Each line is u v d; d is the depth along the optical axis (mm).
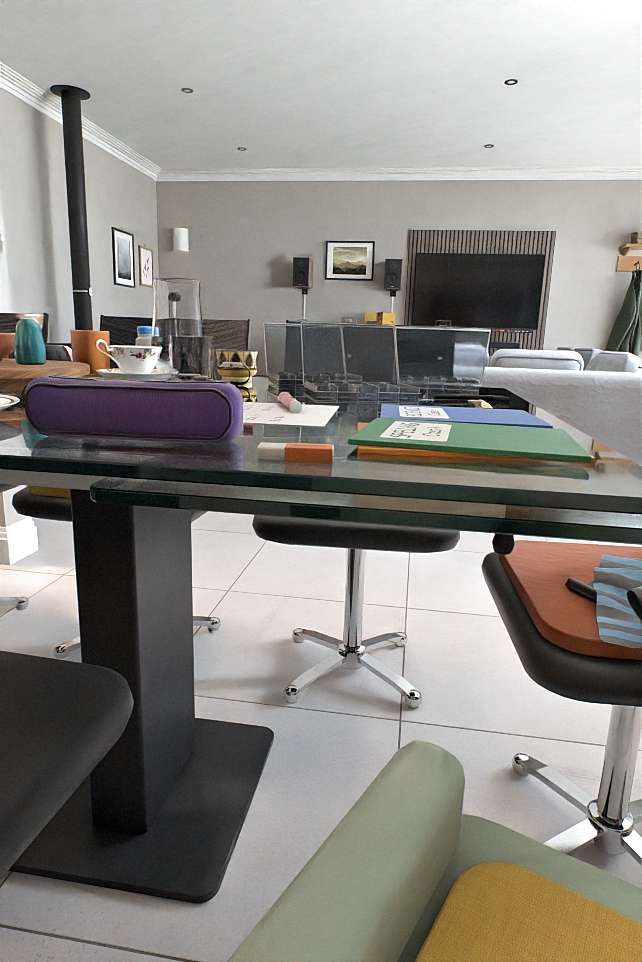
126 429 531
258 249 6260
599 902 305
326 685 1503
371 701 1443
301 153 5441
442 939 271
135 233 5904
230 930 877
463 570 2291
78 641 1590
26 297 4349
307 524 1273
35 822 508
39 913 893
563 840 992
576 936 274
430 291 5990
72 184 4288
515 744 1306
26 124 4225
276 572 2211
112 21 3228
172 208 6302
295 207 6113
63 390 533
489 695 1484
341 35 3295
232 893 935
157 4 3046
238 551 2412
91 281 5183
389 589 2094
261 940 215
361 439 539
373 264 6099
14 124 4105
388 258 6084
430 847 274
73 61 3727
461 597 2048
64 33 3377
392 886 245
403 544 1253
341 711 1401
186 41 3422
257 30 3272
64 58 3690
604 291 5847
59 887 936
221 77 3887
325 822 1078
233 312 6445
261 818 1083
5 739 572
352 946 220
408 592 2074
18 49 3591
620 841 997
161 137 5126
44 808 519
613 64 3526
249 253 6283
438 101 4156
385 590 2085
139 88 4107
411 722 1371
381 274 6128
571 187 5694
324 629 1791
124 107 4466
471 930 275
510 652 1694
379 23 3157
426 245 5974
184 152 5530
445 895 306
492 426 652
